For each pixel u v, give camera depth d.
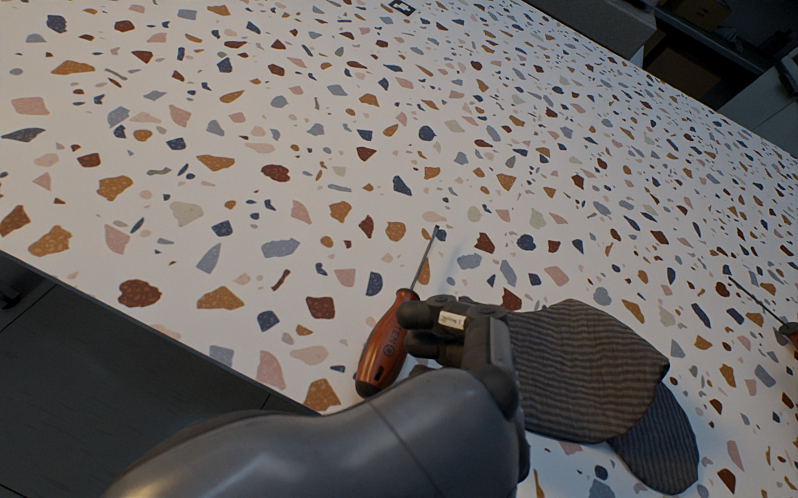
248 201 0.263
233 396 0.875
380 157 0.329
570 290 0.317
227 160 0.276
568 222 0.365
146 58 0.304
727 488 0.263
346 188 0.298
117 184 0.239
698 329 0.342
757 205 0.518
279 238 0.255
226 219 0.250
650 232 0.400
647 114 0.564
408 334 0.187
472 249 0.306
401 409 0.089
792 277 0.445
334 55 0.388
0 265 0.866
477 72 0.466
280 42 0.371
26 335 0.813
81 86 0.269
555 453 0.237
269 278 0.238
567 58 0.580
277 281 0.238
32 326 0.824
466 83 0.443
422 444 0.084
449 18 0.522
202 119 0.289
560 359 0.270
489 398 0.098
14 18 0.283
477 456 0.090
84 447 0.747
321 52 0.384
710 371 0.319
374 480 0.077
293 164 0.294
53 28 0.289
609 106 0.536
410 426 0.086
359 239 0.276
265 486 0.068
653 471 0.246
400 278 0.269
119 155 0.250
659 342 0.318
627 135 0.505
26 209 0.214
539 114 0.459
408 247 0.286
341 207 0.286
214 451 0.070
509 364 0.114
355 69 0.387
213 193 0.257
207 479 0.066
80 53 0.285
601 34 0.782
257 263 0.241
